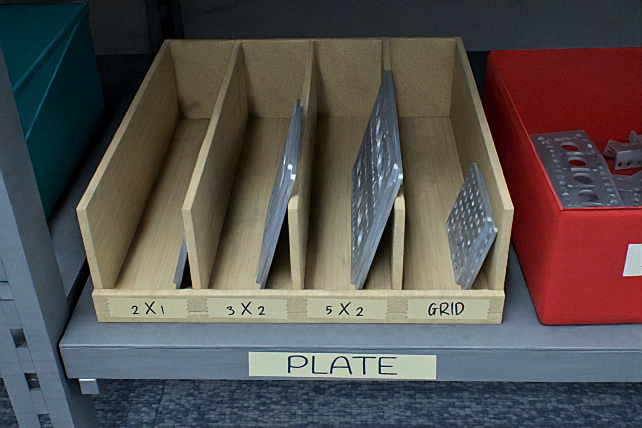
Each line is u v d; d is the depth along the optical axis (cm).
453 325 51.1
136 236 58.7
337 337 50.4
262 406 64.3
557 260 47.8
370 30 89.8
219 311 51.2
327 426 62.4
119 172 55.0
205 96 73.0
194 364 51.0
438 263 55.1
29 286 47.2
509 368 50.4
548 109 68.5
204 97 73.1
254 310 51.1
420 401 64.4
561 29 89.1
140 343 50.4
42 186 61.1
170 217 60.6
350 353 50.1
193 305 51.0
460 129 66.0
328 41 69.7
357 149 68.8
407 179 64.5
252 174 65.7
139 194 60.1
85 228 48.7
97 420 58.9
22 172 45.6
